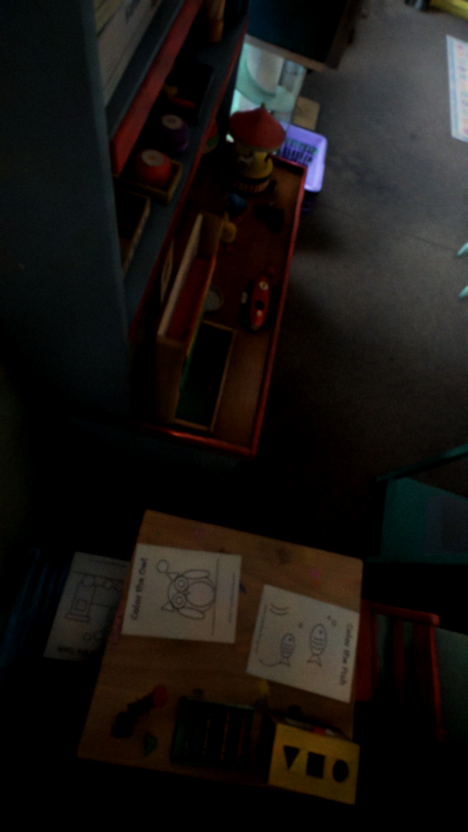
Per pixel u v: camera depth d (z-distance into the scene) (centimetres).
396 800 106.0
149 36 31.4
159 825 90.4
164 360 51.7
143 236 54.2
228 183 102.6
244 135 90.1
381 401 185.4
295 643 91.4
